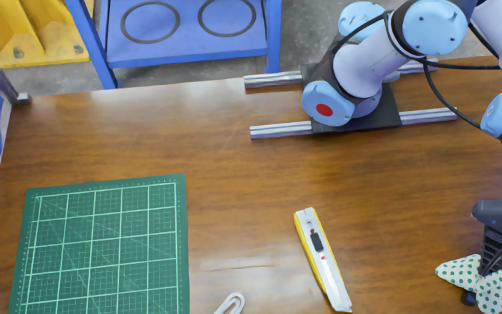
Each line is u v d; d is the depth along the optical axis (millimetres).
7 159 964
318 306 818
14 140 987
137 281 837
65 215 900
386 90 1021
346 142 986
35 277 840
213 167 955
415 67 1062
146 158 966
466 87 1059
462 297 810
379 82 762
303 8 2331
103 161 962
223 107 1030
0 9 2089
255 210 908
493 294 826
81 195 921
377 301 822
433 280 841
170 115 1019
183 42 1972
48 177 943
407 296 827
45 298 821
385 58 686
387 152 973
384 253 866
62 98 1042
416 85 1061
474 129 1002
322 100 789
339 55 761
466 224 894
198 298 824
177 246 869
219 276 844
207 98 1042
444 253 866
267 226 892
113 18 2042
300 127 979
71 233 881
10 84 994
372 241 877
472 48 2200
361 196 923
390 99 1008
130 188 928
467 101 1039
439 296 827
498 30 688
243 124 1008
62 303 817
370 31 824
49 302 818
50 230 884
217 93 1049
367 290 832
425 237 881
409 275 845
